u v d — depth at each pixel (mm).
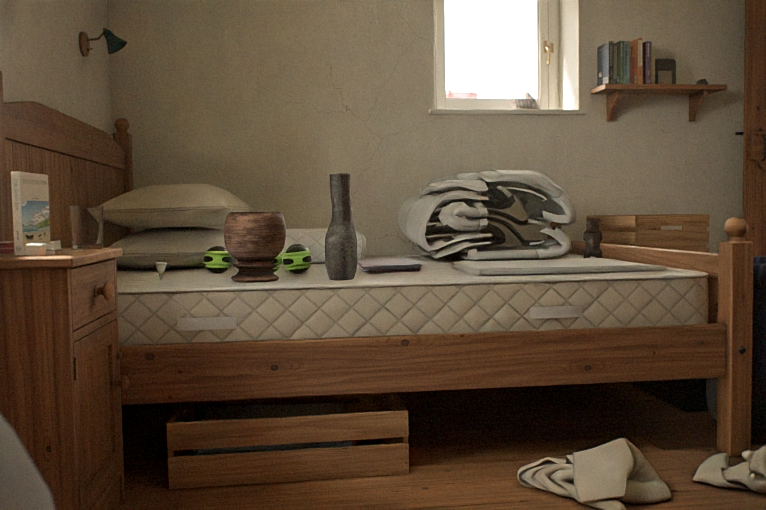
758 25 3409
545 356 1945
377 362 1891
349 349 1880
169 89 3217
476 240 3245
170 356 1826
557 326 1988
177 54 3213
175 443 1830
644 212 3515
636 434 2226
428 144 3370
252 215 1950
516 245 3239
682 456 2021
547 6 3659
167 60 3209
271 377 1859
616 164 3485
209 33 3225
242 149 3269
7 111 1854
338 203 2008
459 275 2183
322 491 1806
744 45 3424
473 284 1955
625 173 3493
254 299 1886
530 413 2476
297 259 2201
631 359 1975
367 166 3341
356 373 1885
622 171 3491
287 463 1872
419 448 2127
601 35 3443
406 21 3328
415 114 3355
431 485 1834
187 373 1833
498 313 1965
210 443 1842
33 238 1470
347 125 3320
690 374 1999
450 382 1917
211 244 2516
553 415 2448
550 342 1945
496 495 1763
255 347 1850
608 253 2800
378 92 3329
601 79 3396
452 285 1950
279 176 3295
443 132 3375
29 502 338
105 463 1625
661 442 2145
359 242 2699
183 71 3220
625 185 3496
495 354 1928
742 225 1978
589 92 3450
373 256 3152
